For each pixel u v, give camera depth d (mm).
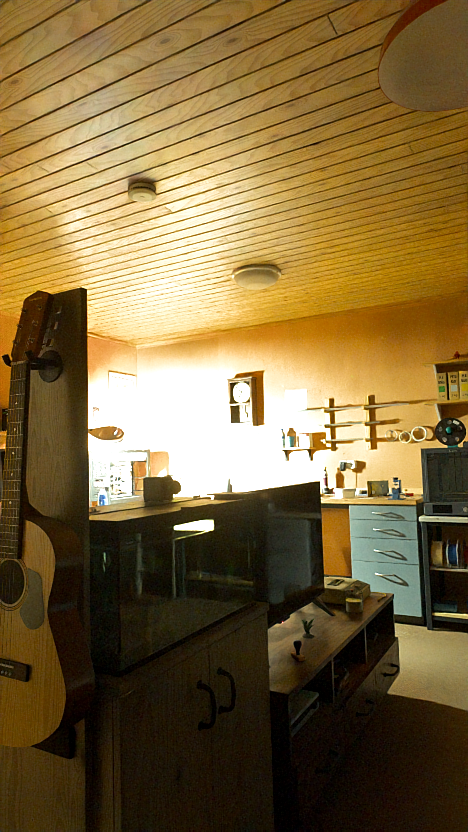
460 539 4146
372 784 1981
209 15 1505
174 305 4351
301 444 4714
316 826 1766
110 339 5403
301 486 2413
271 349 5007
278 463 4915
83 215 2707
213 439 5263
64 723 973
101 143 2097
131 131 2026
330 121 2002
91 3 1454
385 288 4064
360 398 4578
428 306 4346
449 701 2617
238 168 2311
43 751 1143
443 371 4266
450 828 1738
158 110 1917
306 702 1901
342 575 4577
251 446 5054
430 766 2083
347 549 4567
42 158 2189
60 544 1041
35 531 1049
